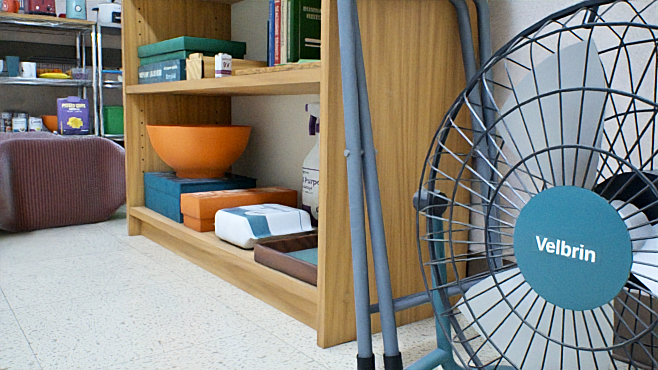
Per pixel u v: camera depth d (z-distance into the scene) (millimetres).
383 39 790
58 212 1548
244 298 1000
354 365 741
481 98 864
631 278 487
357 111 694
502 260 911
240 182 1338
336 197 772
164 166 1508
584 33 780
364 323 697
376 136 803
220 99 1584
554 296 425
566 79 457
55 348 776
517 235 448
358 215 693
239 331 850
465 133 919
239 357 759
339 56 747
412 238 872
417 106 846
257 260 941
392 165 828
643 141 727
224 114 1597
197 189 1278
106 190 1652
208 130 1283
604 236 389
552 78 471
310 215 1175
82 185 1588
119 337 818
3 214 1425
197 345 796
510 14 873
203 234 1158
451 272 939
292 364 741
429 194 594
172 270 1168
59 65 3938
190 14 1503
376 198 703
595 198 395
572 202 407
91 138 1612
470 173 939
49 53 3878
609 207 388
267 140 1458
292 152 1367
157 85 1246
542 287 432
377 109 798
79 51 3968
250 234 1017
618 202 449
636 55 726
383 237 702
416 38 828
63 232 1507
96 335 824
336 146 762
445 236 919
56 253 1287
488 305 529
